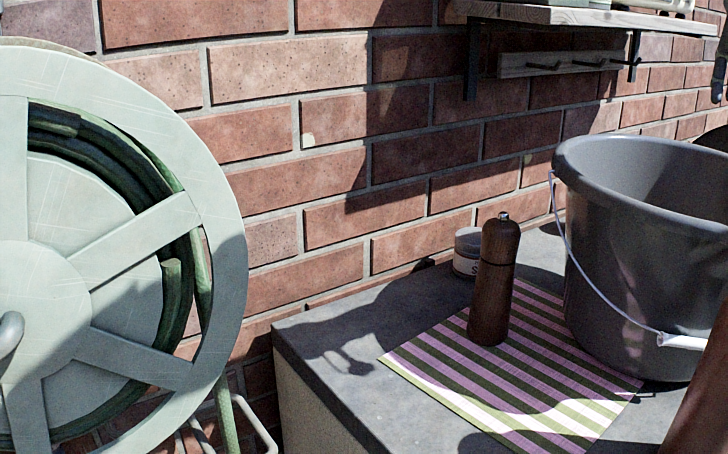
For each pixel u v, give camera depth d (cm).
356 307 76.5
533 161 96.4
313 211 72.8
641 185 73.9
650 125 119.6
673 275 49.7
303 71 64.3
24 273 33.0
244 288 44.3
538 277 83.6
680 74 120.4
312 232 74.0
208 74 58.2
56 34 47.2
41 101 33.2
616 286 55.4
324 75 66.1
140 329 40.8
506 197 96.2
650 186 73.6
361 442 57.5
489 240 61.9
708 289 48.6
